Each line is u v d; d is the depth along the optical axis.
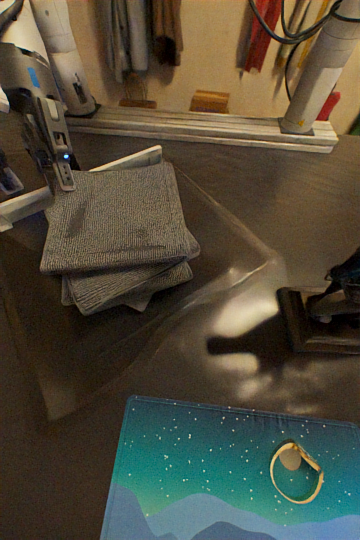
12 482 0.247
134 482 0.247
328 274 0.207
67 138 0.260
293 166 0.581
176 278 0.295
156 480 0.248
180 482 0.247
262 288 0.382
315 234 0.451
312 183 0.542
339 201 0.506
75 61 0.546
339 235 0.450
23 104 0.267
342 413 0.284
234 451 0.262
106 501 0.239
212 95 1.265
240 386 0.300
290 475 0.250
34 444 0.266
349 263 0.175
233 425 0.276
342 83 1.278
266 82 1.333
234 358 0.320
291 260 0.415
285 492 0.243
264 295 0.375
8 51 0.229
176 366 0.314
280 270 0.403
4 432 0.272
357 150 0.625
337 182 0.545
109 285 0.258
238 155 0.609
